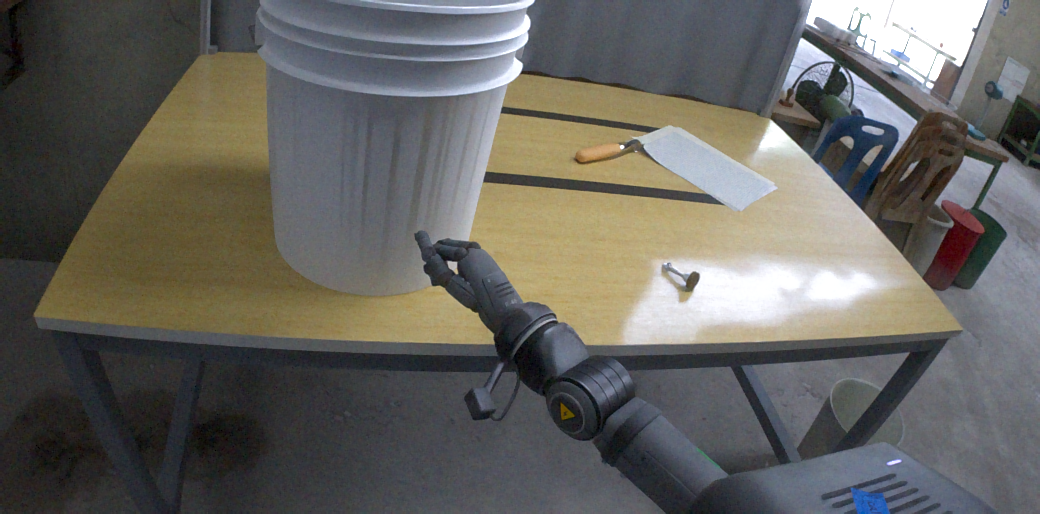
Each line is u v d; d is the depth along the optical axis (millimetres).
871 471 240
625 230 953
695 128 1387
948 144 2000
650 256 909
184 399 1149
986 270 3105
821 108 2139
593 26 1414
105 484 1116
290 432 1404
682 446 480
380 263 688
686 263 914
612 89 1473
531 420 1610
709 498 237
